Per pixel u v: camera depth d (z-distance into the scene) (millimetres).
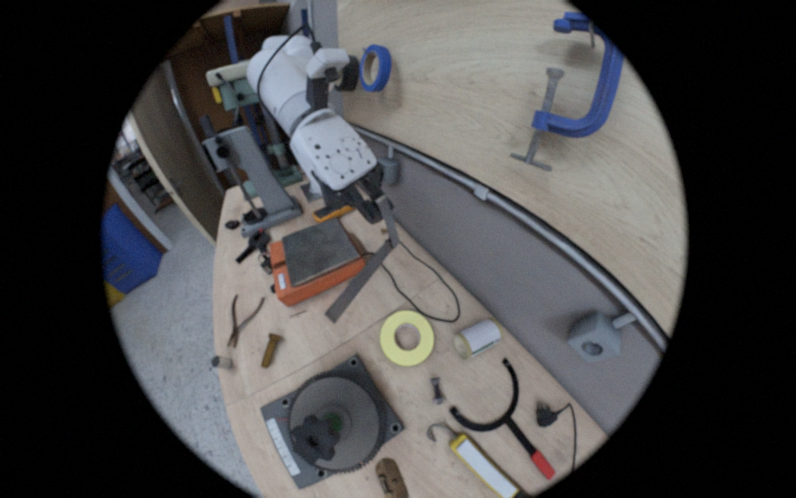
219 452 431
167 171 650
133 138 4628
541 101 156
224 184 1641
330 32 470
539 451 185
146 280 1106
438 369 352
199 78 835
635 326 140
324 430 152
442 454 223
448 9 162
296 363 337
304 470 175
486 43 163
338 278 465
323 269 425
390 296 481
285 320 406
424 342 378
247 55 988
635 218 113
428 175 447
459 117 266
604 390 186
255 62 140
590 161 141
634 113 75
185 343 864
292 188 867
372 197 273
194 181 1028
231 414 222
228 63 928
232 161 440
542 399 278
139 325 774
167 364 689
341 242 493
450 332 414
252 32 850
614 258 147
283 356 343
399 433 256
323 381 268
